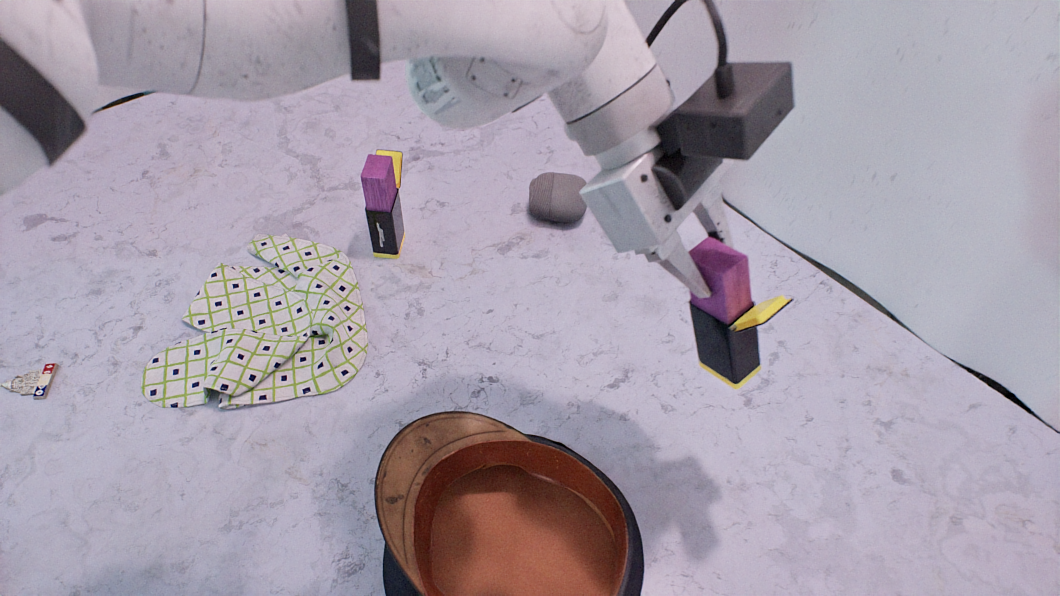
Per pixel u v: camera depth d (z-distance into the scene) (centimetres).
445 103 43.6
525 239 92.3
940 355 83.1
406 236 91.8
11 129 24.0
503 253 90.6
